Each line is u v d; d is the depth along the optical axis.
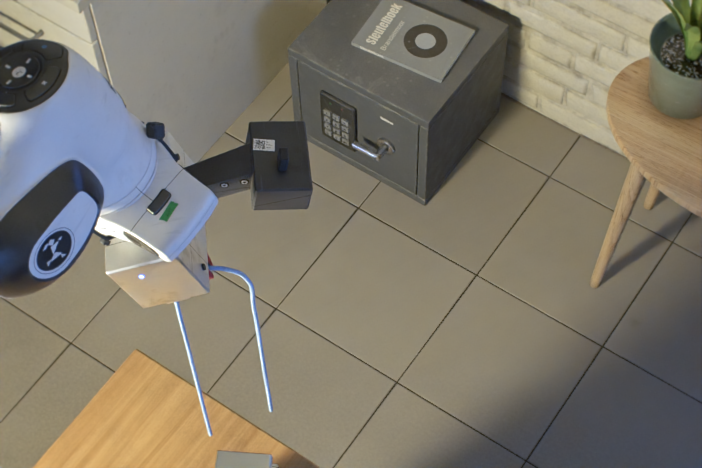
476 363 2.807
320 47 2.863
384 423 2.741
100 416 1.717
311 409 2.760
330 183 3.047
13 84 0.958
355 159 3.038
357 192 3.033
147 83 2.727
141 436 1.702
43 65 0.963
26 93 0.951
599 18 2.785
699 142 2.472
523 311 2.868
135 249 1.118
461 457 2.700
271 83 3.197
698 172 2.438
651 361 2.802
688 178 2.432
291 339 2.844
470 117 2.973
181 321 1.332
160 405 1.724
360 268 2.931
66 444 1.698
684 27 2.346
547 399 2.762
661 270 2.914
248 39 3.001
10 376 2.812
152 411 1.720
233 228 2.989
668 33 2.460
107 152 1.010
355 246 2.960
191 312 2.882
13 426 2.753
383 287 2.905
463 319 2.861
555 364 2.803
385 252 2.951
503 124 3.123
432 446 2.713
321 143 3.078
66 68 0.963
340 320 2.865
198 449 1.692
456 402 2.762
